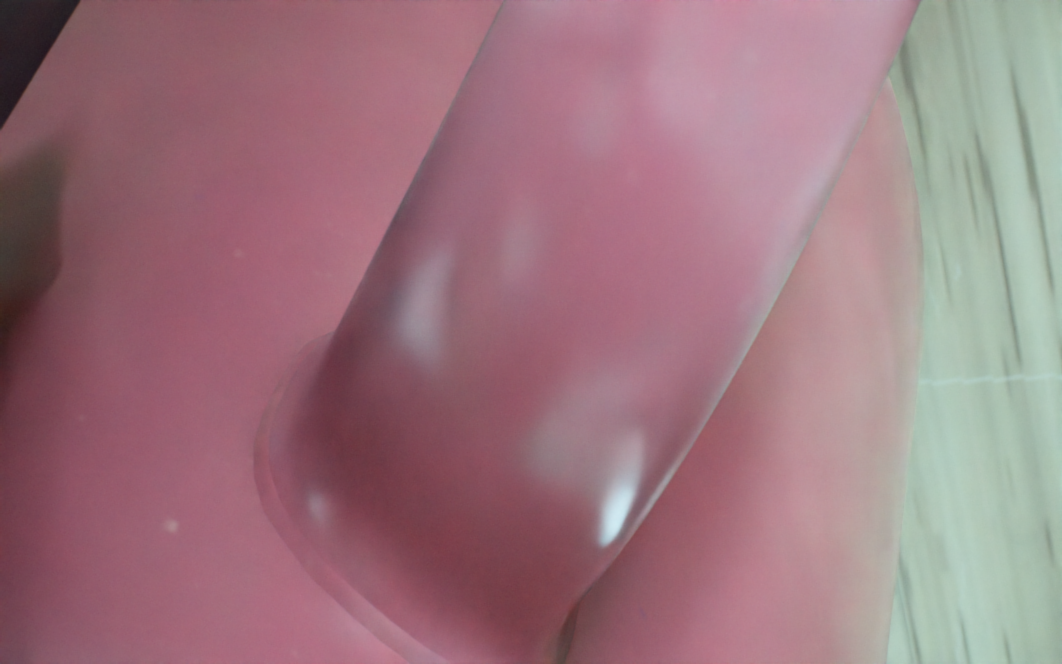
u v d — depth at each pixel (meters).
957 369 0.176
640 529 0.106
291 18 0.120
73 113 0.112
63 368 0.094
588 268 0.081
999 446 0.178
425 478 0.086
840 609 0.125
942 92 0.166
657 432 0.084
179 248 0.102
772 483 0.120
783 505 0.120
